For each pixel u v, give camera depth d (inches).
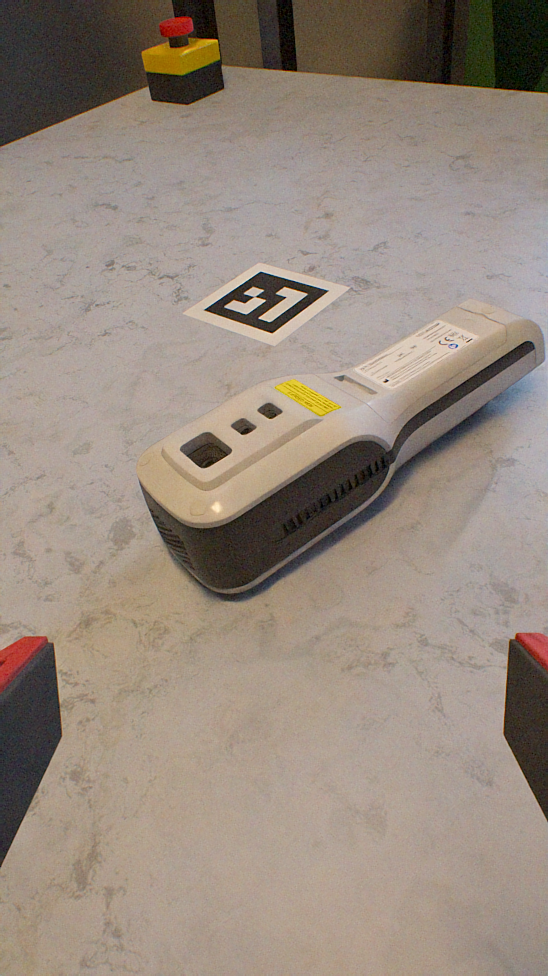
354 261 20.05
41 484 14.66
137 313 19.43
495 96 28.87
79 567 12.84
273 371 16.59
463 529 12.35
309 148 27.18
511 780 9.17
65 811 9.61
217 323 18.49
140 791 9.68
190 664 11.05
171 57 32.36
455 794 9.13
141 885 8.81
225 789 9.55
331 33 65.26
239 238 22.10
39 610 12.22
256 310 18.72
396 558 12.07
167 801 9.53
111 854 9.12
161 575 12.45
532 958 7.77
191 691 10.70
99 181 27.44
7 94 50.24
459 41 58.26
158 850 9.09
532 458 13.41
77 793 9.77
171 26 32.15
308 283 19.44
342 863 8.70
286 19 42.02
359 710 10.14
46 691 4.21
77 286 21.09
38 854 9.24
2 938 8.57
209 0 35.88
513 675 4.21
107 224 24.24
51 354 18.42
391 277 19.12
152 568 12.60
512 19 31.75
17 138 52.04
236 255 21.26
